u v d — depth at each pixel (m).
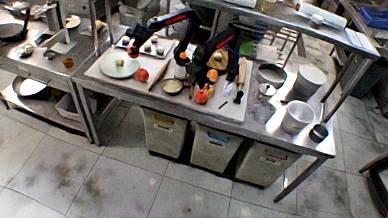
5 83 2.416
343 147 2.430
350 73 2.969
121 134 2.190
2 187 1.670
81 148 2.033
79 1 3.022
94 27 1.435
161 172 1.982
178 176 1.977
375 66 2.648
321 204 1.938
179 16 1.291
